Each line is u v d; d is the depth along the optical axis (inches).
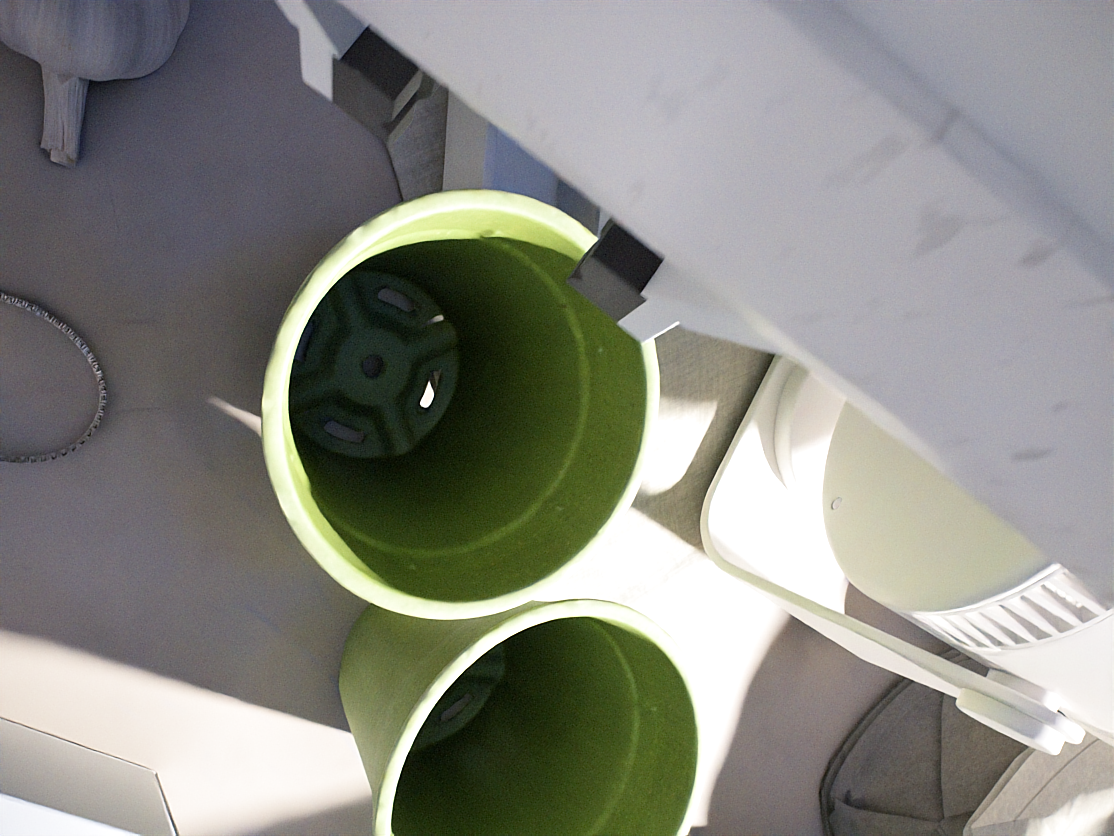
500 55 3.04
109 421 12.71
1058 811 18.74
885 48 2.22
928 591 12.62
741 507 18.02
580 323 11.93
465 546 11.80
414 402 14.59
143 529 13.10
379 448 14.44
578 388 12.27
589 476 11.89
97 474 12.71
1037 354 2.68
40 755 12.04
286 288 13.64
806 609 15.44
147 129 12.48
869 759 21.07
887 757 21.25
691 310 4.62
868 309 3.00
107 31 10.38
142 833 11.54
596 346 11.87
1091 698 13.03
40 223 12.00
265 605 14.08
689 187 3.02
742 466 17.91
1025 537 3.77
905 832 21.16
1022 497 3.43
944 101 2.25
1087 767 19.02
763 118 2.54
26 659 12.55
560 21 2.71
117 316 12.59
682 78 2.60
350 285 13.79
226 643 13.87
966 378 3.00
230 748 14.09
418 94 5.42
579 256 10.88
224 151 12.99
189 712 13.73
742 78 2.45
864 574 13.99
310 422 13.93
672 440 17.45
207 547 13.56
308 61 4.95
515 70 3.06
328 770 14.92
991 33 2.01
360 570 10.18
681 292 4.68
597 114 2.99
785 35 2.24
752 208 2.91
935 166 2.30
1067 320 2.48
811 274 3.03
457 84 3.40
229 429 13.50
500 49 3.01
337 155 13.76
